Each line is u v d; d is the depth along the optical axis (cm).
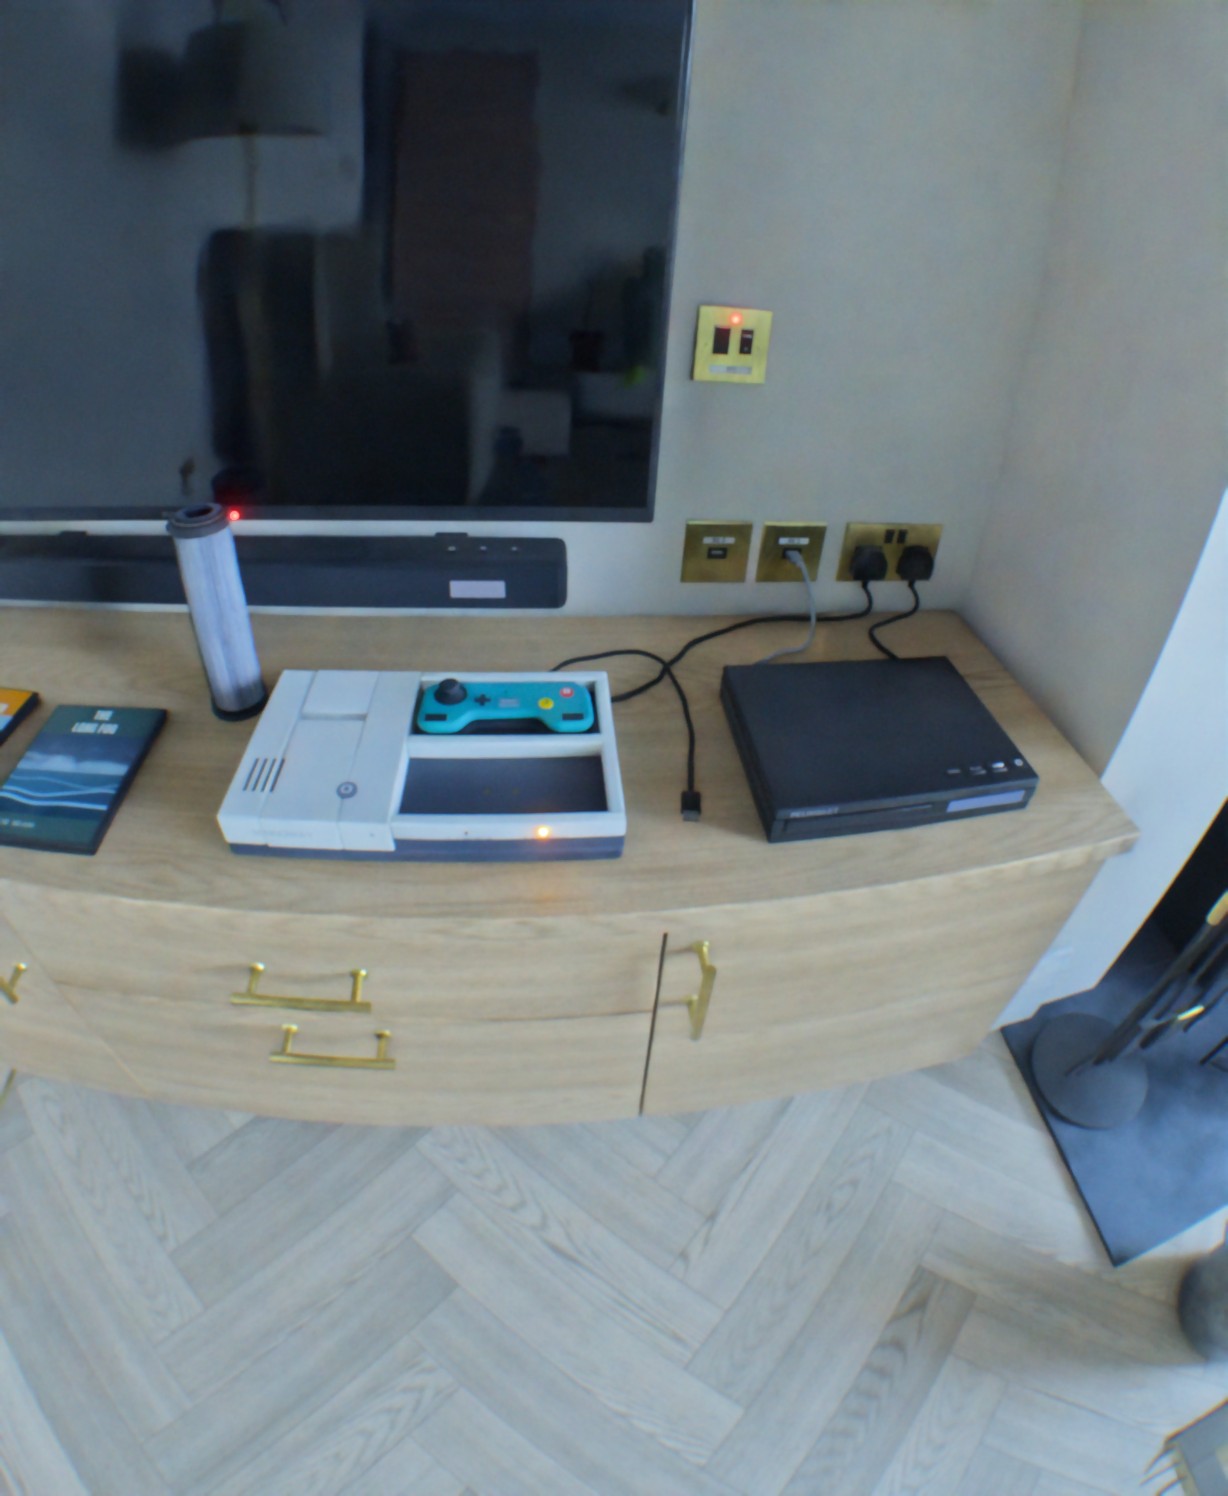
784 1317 58.3
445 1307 56.1
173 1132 67.3
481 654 80.5
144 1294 46.6
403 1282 58.0
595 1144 78.6
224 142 49.1
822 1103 85.6
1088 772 68.7
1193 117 54.1
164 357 55.9
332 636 80.3
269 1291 52.6
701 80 66.3
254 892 48.0
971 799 60.6
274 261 54.4
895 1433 43.8
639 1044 65.6
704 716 74.3
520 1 48.5
